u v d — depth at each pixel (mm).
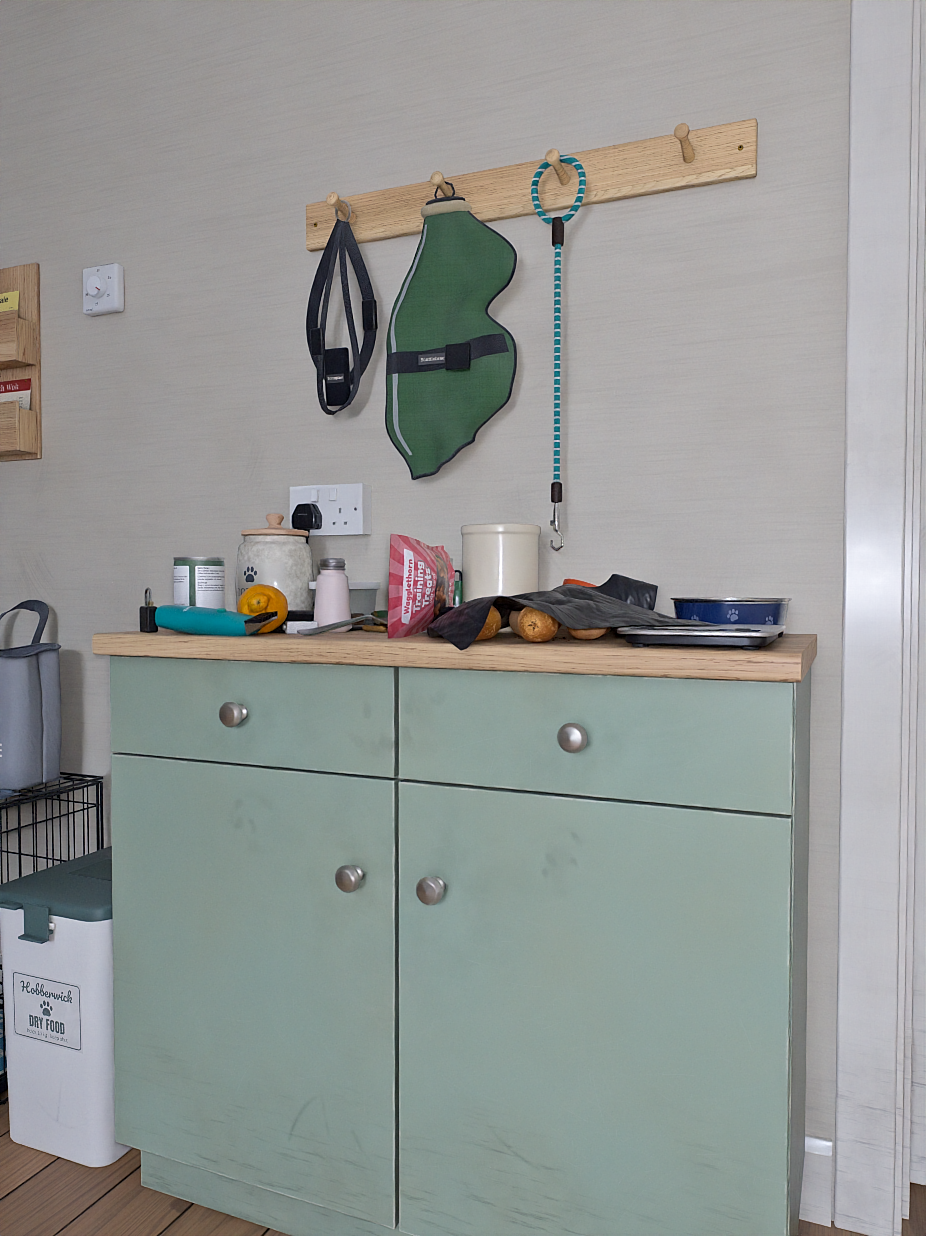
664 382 1387
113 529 1823
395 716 1144
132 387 1794
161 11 1741
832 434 1296
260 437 1679
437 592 1264
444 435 1474
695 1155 1007
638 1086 1030
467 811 1104
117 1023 1334
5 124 1908
